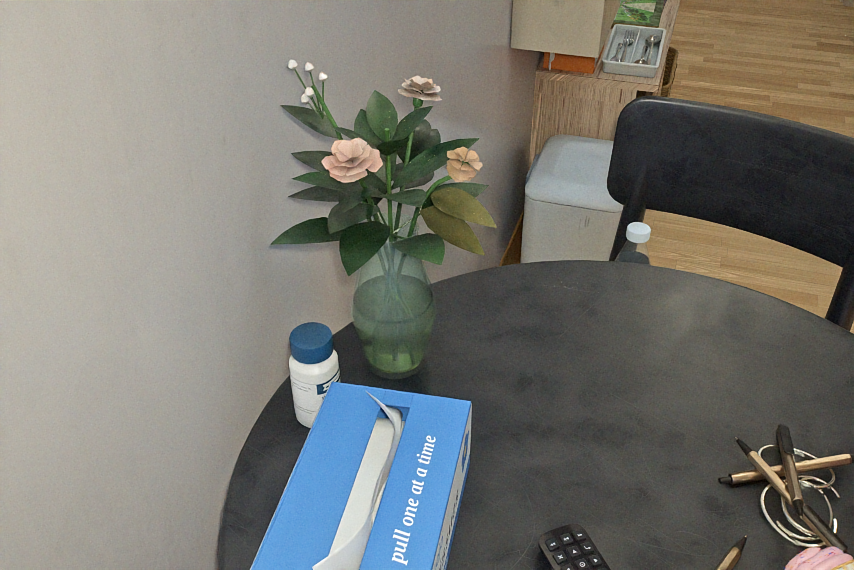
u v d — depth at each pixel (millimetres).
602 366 875
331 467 669
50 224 536
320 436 695
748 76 3259
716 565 687
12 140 493
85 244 572
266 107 785
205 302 741
